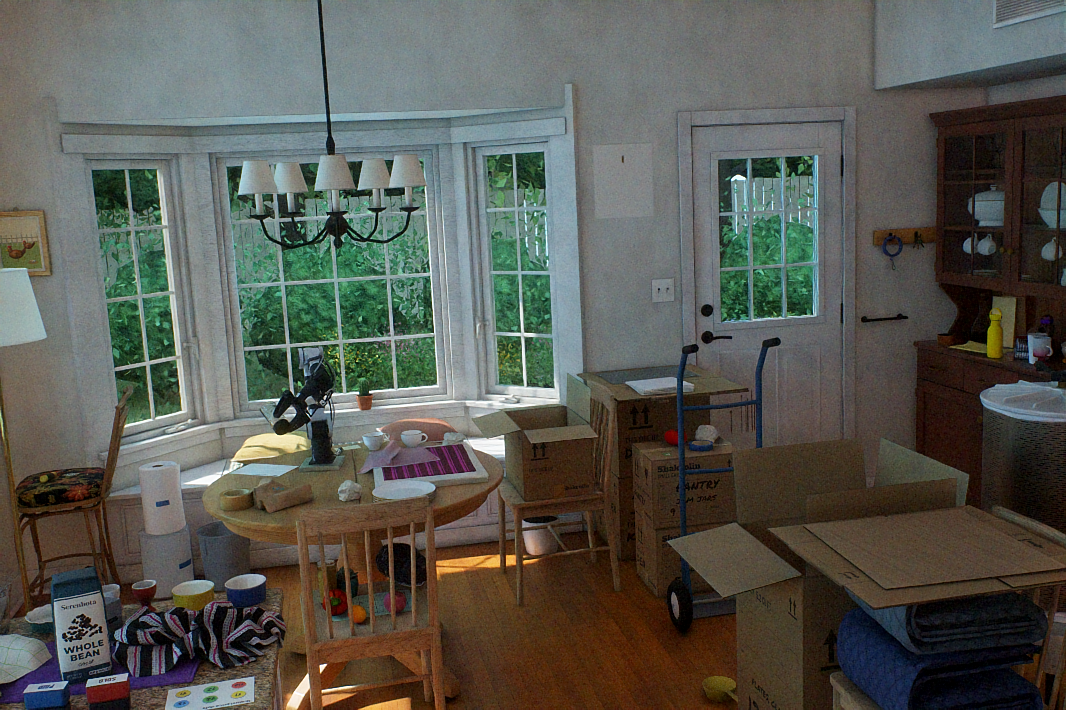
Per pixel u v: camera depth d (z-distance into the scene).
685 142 5.109
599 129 5.027
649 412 4.766
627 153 5.074
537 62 4.916
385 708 3.572
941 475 2.900
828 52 5.212
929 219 5.468
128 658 1.938
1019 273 4.777
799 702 2.796
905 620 2.357
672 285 5.220
